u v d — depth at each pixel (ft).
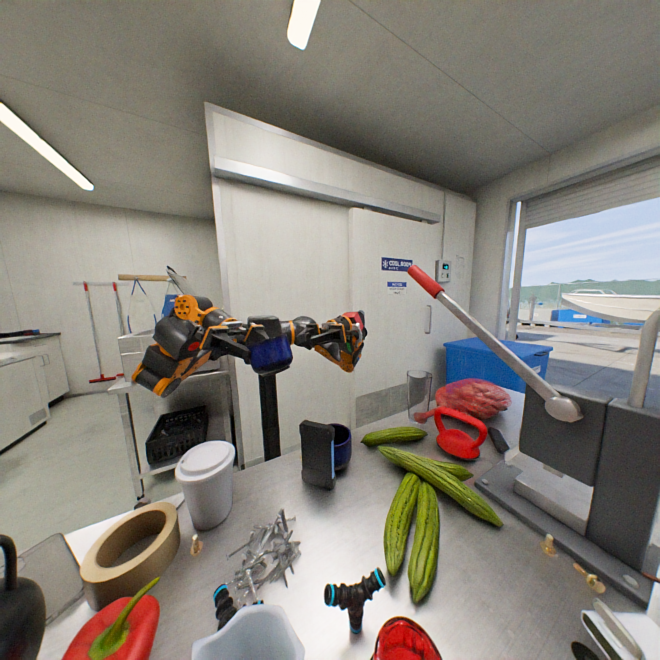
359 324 1.946
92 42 3.597
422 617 0.833
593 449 1.005
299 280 5.313
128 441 4.275
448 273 7.726
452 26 3.494
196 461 1.169
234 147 4.339
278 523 1.170
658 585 0.909
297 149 4.927
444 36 3.625
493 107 5.004
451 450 1.655
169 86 4.352
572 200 6.962
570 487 1.368
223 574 0.979
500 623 0.813
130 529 1.095
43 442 6.462
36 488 4.824
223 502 1.201
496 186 8.013
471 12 3.328
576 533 1.074
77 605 0.888
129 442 4.284
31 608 0.649
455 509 1.255
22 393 6.620
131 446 4.307
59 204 8.802
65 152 6.145
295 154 4.918
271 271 4.968
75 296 9.320
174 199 9.042
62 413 8.195
